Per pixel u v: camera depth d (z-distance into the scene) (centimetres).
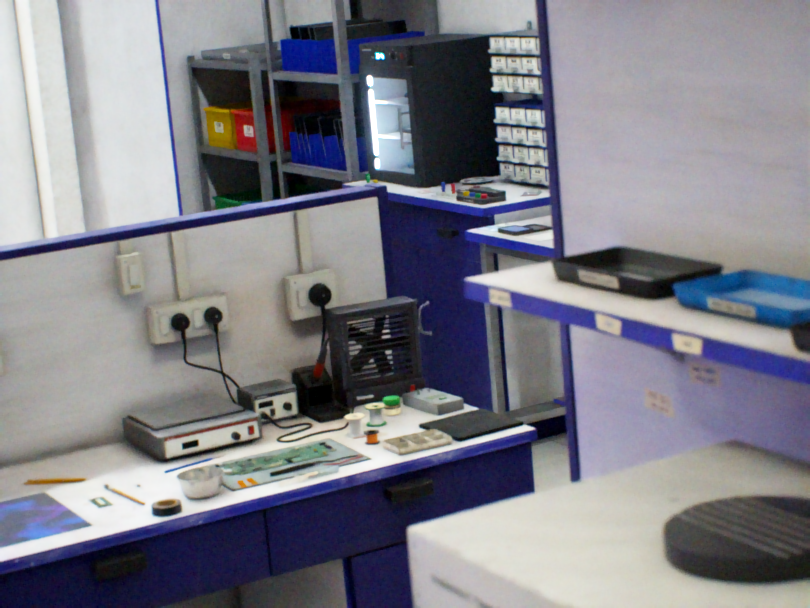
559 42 222.6
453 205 632.0
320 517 356.9
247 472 364.1
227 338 407.5
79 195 509.7
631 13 209.0
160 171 524.8
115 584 337.5
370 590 364.7
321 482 355.2
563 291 197.2
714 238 203.1
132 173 520.7
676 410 215.0
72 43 506.9
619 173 216.6
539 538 168.6
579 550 164.5
